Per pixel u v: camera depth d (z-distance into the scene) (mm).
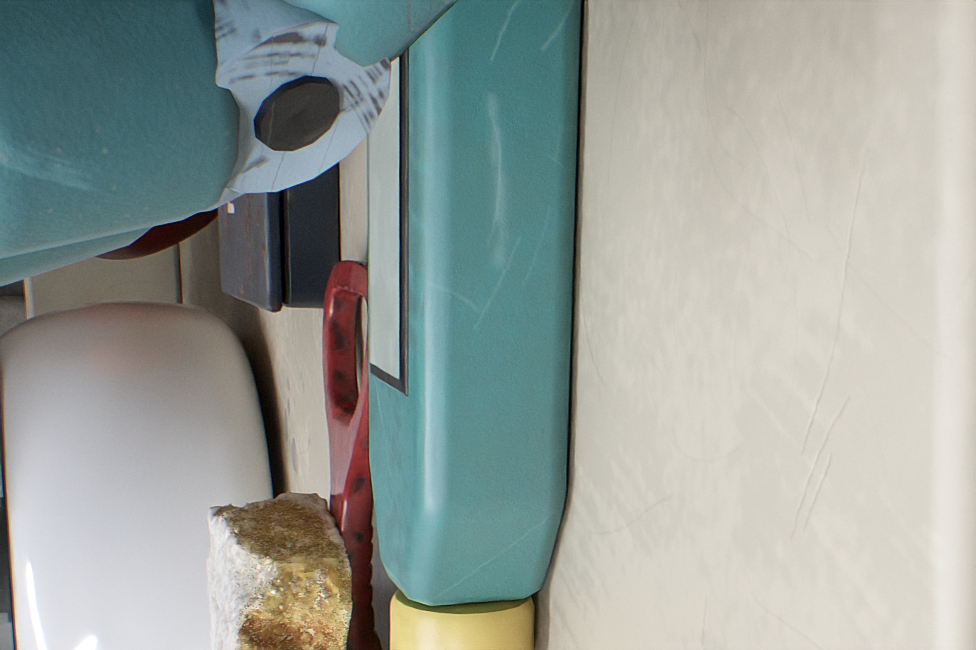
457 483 181
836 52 124
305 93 92
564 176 178
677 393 159
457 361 177
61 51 80
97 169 84
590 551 186
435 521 183
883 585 123
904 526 119
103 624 369
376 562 301
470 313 176
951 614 116
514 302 179
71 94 81
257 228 312
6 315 596
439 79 168
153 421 378
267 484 393
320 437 349
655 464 165
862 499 125
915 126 114
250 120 91
